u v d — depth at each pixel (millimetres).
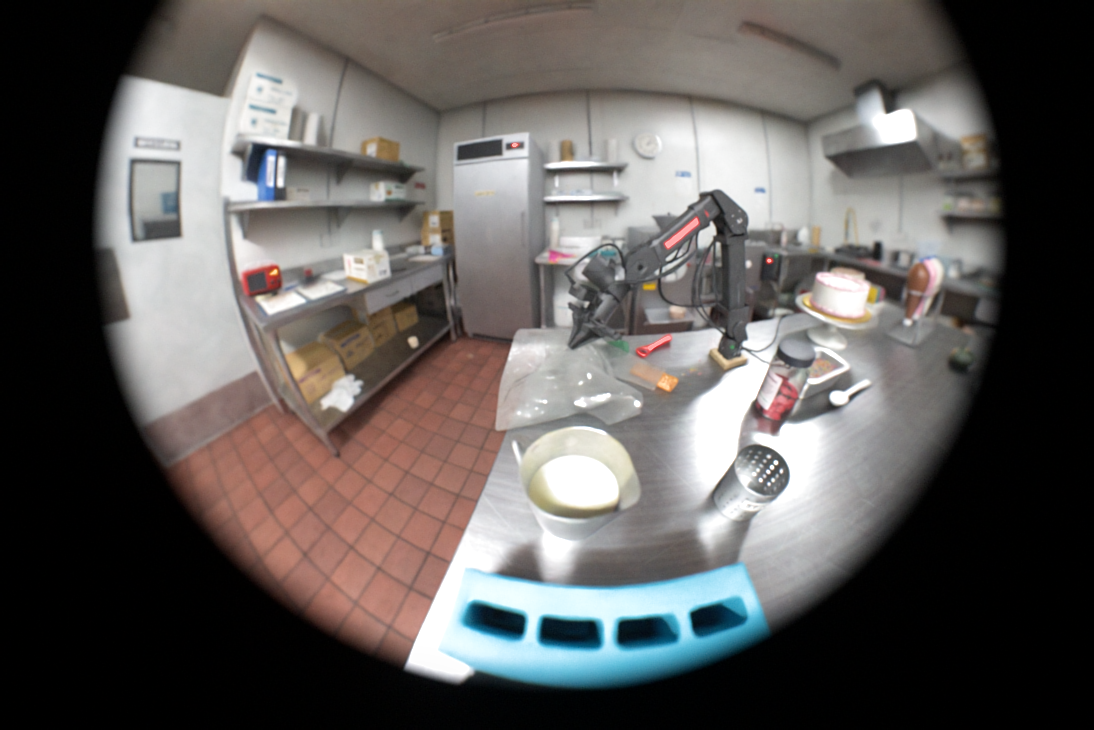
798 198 1980
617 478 168
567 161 2327
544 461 202
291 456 377
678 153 2266
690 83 1875
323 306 736
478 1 965
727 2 724
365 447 675
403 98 1943
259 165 630
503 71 1913
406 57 1388
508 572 77
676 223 440
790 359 223
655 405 359
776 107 1765
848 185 1252
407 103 2024
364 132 1528
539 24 1261
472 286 1997
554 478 180
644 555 86
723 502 114
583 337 452
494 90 2298
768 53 1009
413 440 840
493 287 1963
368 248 1695
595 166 2230
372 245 1746
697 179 2259
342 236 1402
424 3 868
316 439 563
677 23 1069
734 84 1638
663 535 106
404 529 329
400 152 2056
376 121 1645
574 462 204
